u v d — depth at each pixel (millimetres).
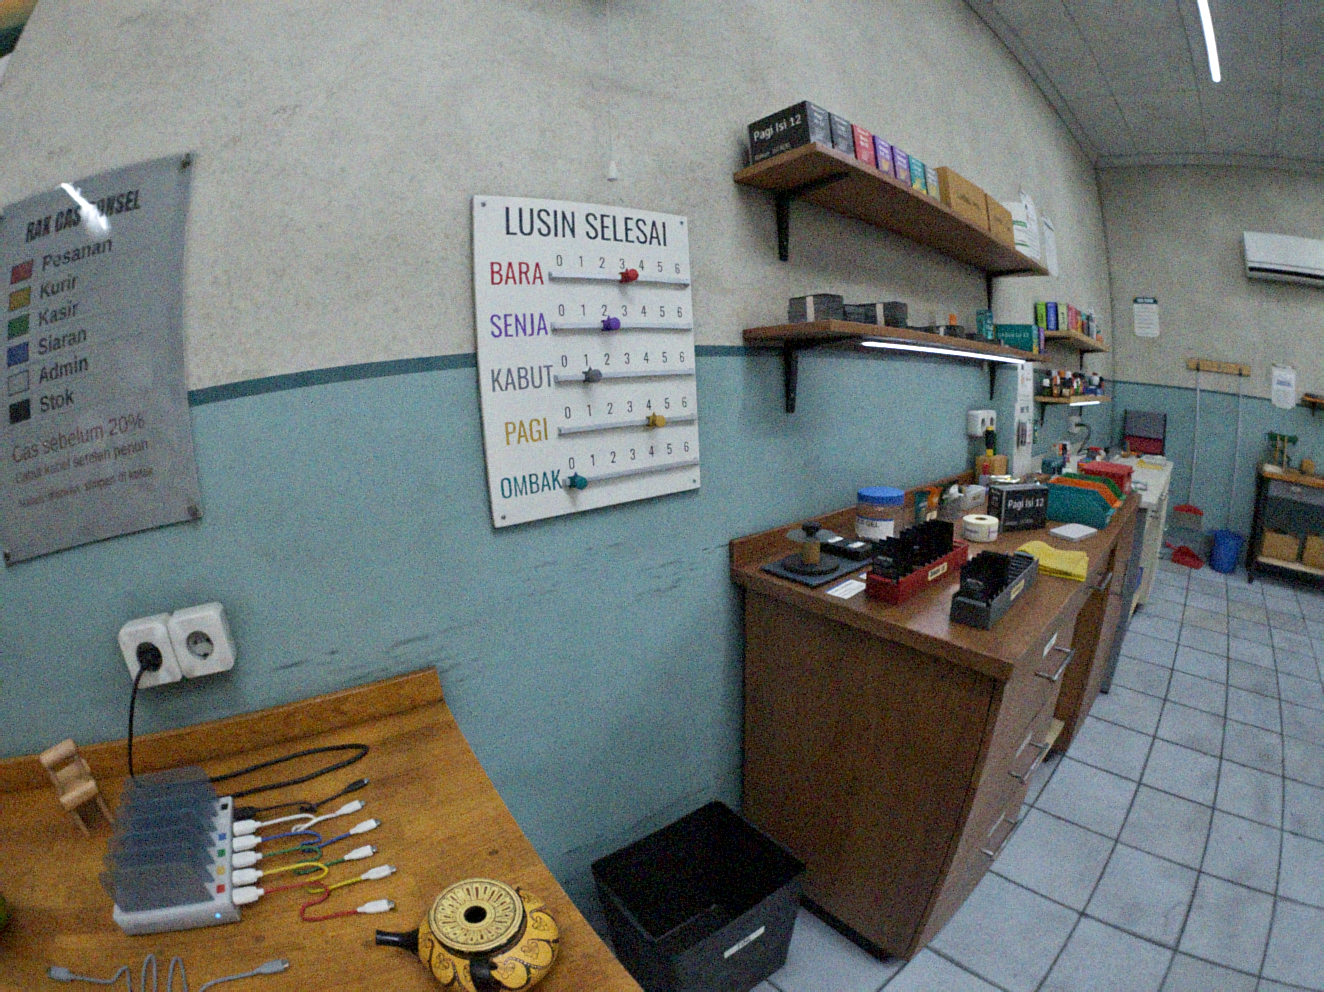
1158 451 2917
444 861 423
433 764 570
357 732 619
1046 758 1362
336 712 619
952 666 682
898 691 765
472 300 667
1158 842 895
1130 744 1316
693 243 855
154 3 242
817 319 858
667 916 993
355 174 533
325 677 620
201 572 505
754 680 1047
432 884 392
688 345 869
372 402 614
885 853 816
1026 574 767
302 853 397
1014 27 1555
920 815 748
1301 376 1854
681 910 1016
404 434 647
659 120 771
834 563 939
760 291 958
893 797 792
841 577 923
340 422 594
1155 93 1597
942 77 1296
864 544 997
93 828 308
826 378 1102
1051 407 2126
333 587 617
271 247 494
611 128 691
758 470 1024
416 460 662
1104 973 614
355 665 645
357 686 646
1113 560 1152
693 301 875
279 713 569
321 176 507
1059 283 2109
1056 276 2069
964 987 729
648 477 866
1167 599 2256
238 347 497
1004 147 1619
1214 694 1385
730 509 997
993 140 1550
